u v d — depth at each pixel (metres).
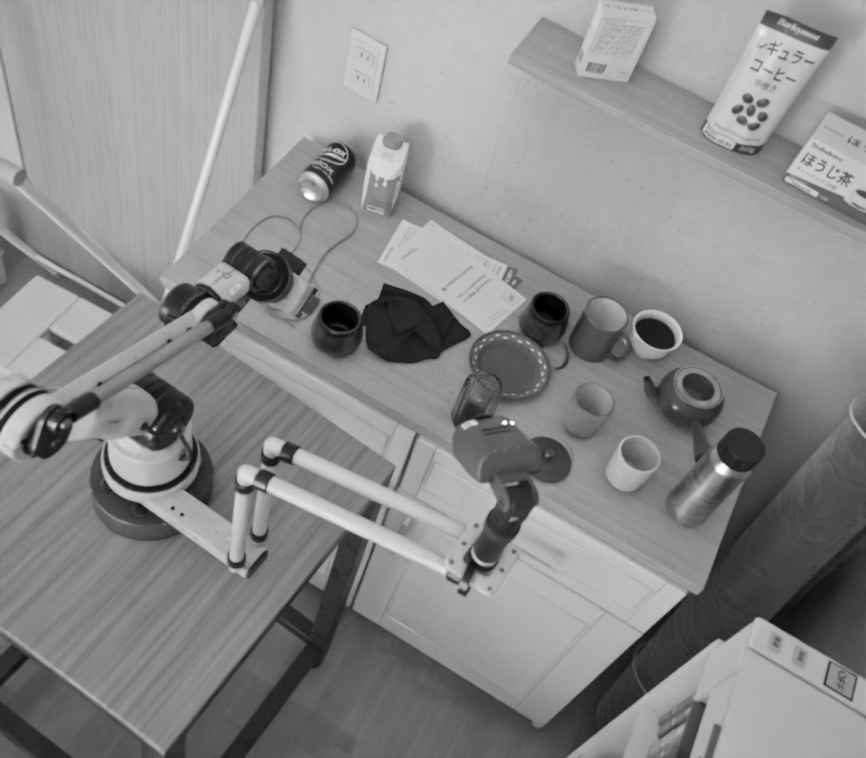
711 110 1.387
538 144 1.650
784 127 1.430
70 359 1.450
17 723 1.859
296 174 1.808
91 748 1.987
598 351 1.674
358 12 1.642
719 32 1.379
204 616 1.279
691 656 1.913
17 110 2.209
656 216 1.639
